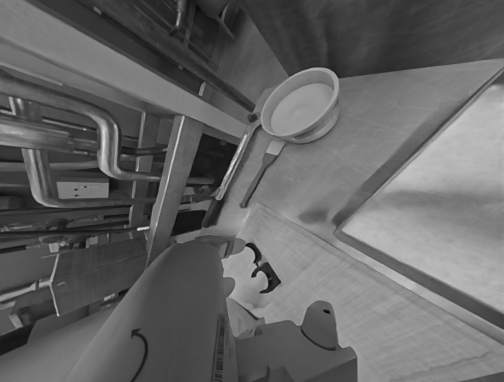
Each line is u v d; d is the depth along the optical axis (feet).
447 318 0.402
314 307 0.273
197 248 0.263
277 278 0.773
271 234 0.810
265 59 4.362
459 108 0.357
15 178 4.515
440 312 0.410
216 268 0.208
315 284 0.645
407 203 0.452
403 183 0.458
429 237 0.422
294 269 0.708
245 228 0.953
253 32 4.700
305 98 0.575
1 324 7.014
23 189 4.762
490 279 0.357
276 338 0.178
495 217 0.352
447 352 0.402
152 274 0.166
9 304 6.334
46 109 3.151
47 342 1.234
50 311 7.784
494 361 0.354
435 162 0.415
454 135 0.393
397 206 0.467
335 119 0.558
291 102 0.616
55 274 1.047
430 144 0.421
